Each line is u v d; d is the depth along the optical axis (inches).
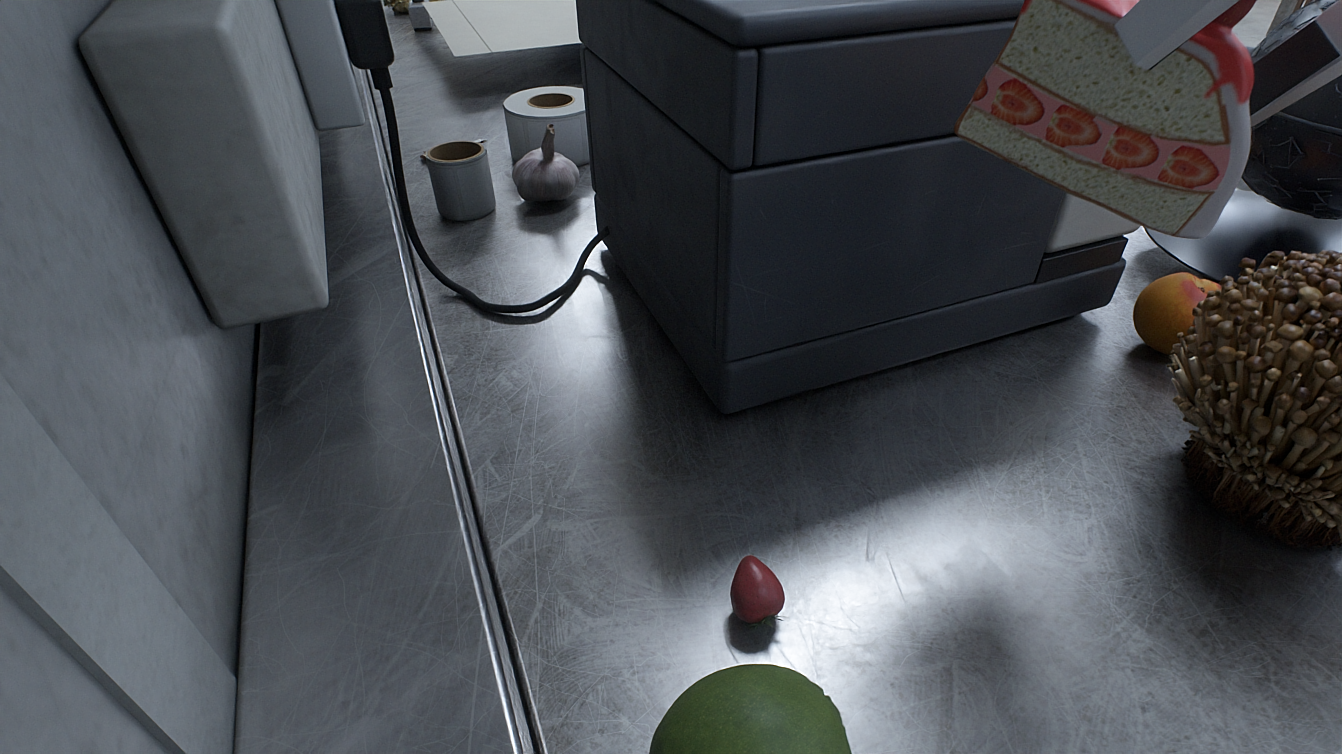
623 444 15.88
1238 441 12.23
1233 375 12.70
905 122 13.32
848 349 16.41
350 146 18.83
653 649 12.08
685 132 14.15
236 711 7.25
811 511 14.42
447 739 7.00
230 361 10.61
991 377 17.73
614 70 17.33
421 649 7.75
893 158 13.70
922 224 15.02
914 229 15.02
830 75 12.13
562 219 24.21
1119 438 16.06
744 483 15.00
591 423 16.40
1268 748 10.79
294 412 10.71
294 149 11.18
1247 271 13.47
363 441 10.23
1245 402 11.99
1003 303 17.68
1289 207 19.41
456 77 36.45
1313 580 13.13
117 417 6.64
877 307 15.97
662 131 15.01
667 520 14.23
